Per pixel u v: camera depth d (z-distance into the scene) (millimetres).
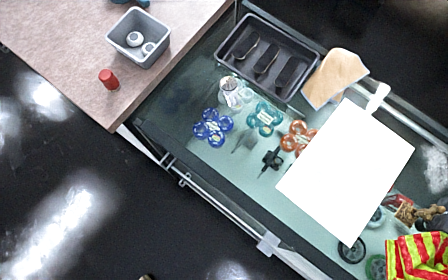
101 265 1535
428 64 1888
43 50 848
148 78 823
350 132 748
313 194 703
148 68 831
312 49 776
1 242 1562
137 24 863
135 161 1695
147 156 1704
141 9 817
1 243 1560
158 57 842
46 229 1584
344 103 770
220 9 903
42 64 835
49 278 1512
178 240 1573
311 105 768
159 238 1576
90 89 812
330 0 2026
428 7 2020
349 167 722
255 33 804
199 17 881
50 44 854
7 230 1580
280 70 793
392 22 1979
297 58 781
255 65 781
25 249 1552
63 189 1647
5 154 1703
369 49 1915
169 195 1641
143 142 1016
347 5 2015
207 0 899
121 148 1717
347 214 690
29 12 887
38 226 1588
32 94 1814
